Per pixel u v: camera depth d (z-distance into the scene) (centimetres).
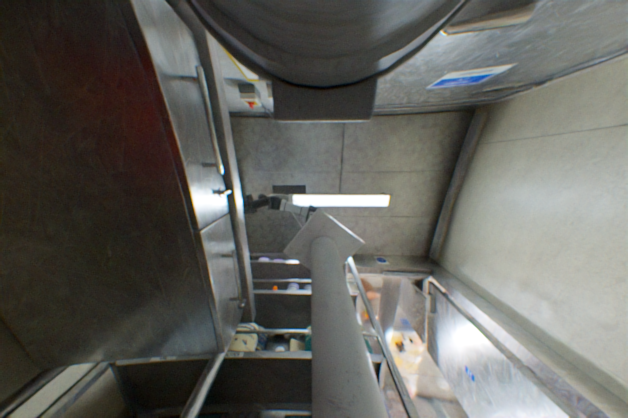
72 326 52.6
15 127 35.9
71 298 49.4
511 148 142.7
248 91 100.5
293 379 83.6
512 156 141.7
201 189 42.4
